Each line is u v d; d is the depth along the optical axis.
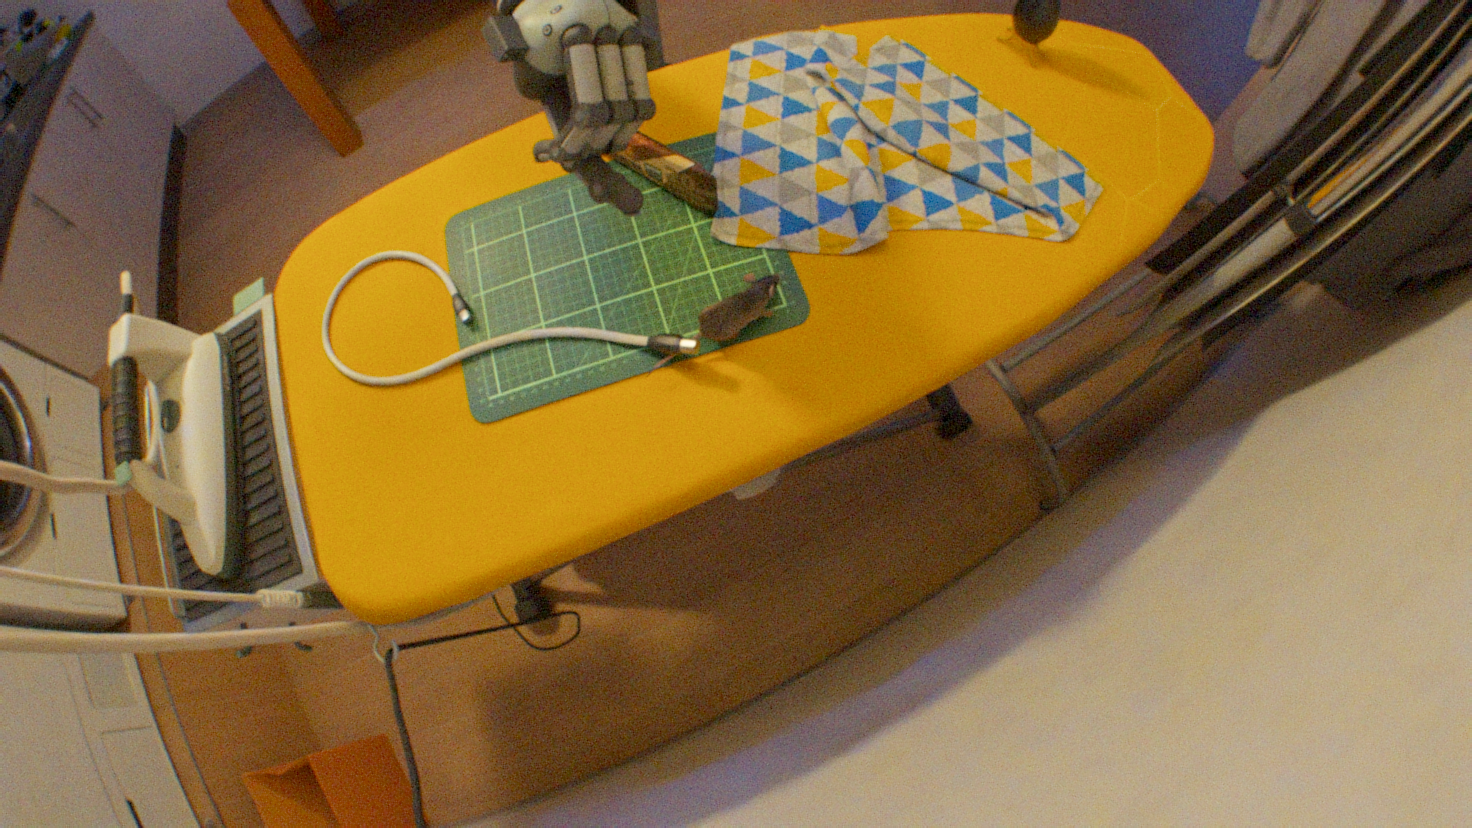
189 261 1.573
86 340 0.960
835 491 1.346
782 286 0.509
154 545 0.914
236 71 1.731
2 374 0.543
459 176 0.552
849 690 0.921
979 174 0.531
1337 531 0.327
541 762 1.162
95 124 1.036
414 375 0.483
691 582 1.289
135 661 0.740
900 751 0.574
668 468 0.465
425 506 0.458
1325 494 0.392
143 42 1.259
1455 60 0.158
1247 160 0.713
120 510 0.852
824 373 0.488
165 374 0.426
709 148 0.553
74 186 0.955
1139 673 0.409
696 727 1.174
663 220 0.529
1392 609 0.196
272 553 0.441
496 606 1.263
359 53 1.831
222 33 1.531
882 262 0.519
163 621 0.837
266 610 0.459
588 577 1.292
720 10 1.812
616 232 0.526
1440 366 0.321
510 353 0.494
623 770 1.096
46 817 0.275
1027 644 0.656
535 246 0.524
